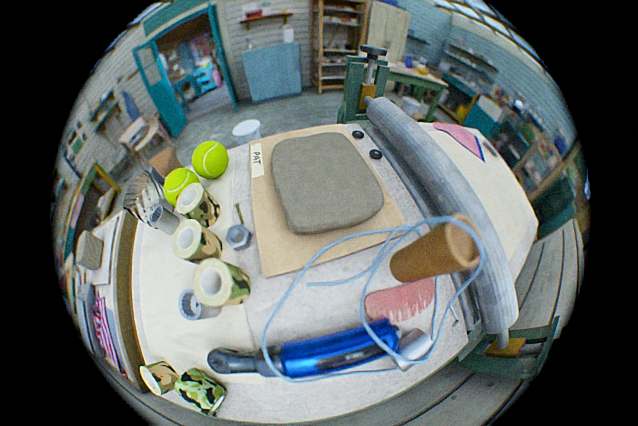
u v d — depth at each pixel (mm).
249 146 275
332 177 210
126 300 190
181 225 154
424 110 2194
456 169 171
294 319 160
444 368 159
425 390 129
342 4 981
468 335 143
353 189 201
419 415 76
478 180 269
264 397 105
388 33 1302
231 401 92
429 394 113
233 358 109
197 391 65
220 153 215
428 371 115
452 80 1678
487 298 113
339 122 391
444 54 1676
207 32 1851
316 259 182
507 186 273
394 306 161
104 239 210
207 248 160
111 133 997
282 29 1281
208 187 242
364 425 97
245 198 234
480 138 384
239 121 1830
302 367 102
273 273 173
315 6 996
